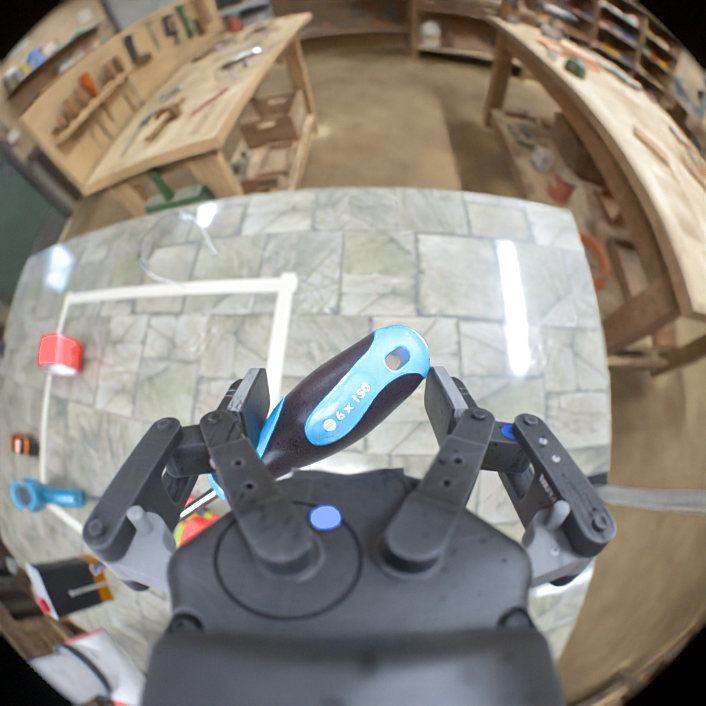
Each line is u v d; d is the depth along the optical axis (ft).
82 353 1.706
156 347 1.633
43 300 1.969
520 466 0.312
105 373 1.632
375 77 6.168
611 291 3.358
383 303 1.560
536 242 1.581
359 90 5.962
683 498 0.480
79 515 1.363
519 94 5.702
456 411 0.353
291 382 1.494
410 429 1.377
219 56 2.399
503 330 1.458
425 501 0.199
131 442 1.483
